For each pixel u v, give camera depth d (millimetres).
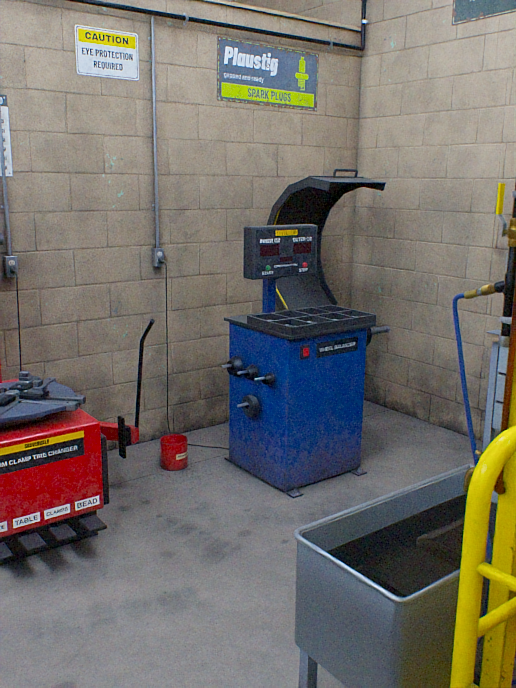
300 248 3789
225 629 2487
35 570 2849
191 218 4150
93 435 2927
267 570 2869
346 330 3550
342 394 3682
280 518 3314
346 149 4797
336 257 4937
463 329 4337
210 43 4001
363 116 4777
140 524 3240
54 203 3629
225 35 4054
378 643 1666
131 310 4025
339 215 4876
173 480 3720
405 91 4457
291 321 3533
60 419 2951
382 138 4665
